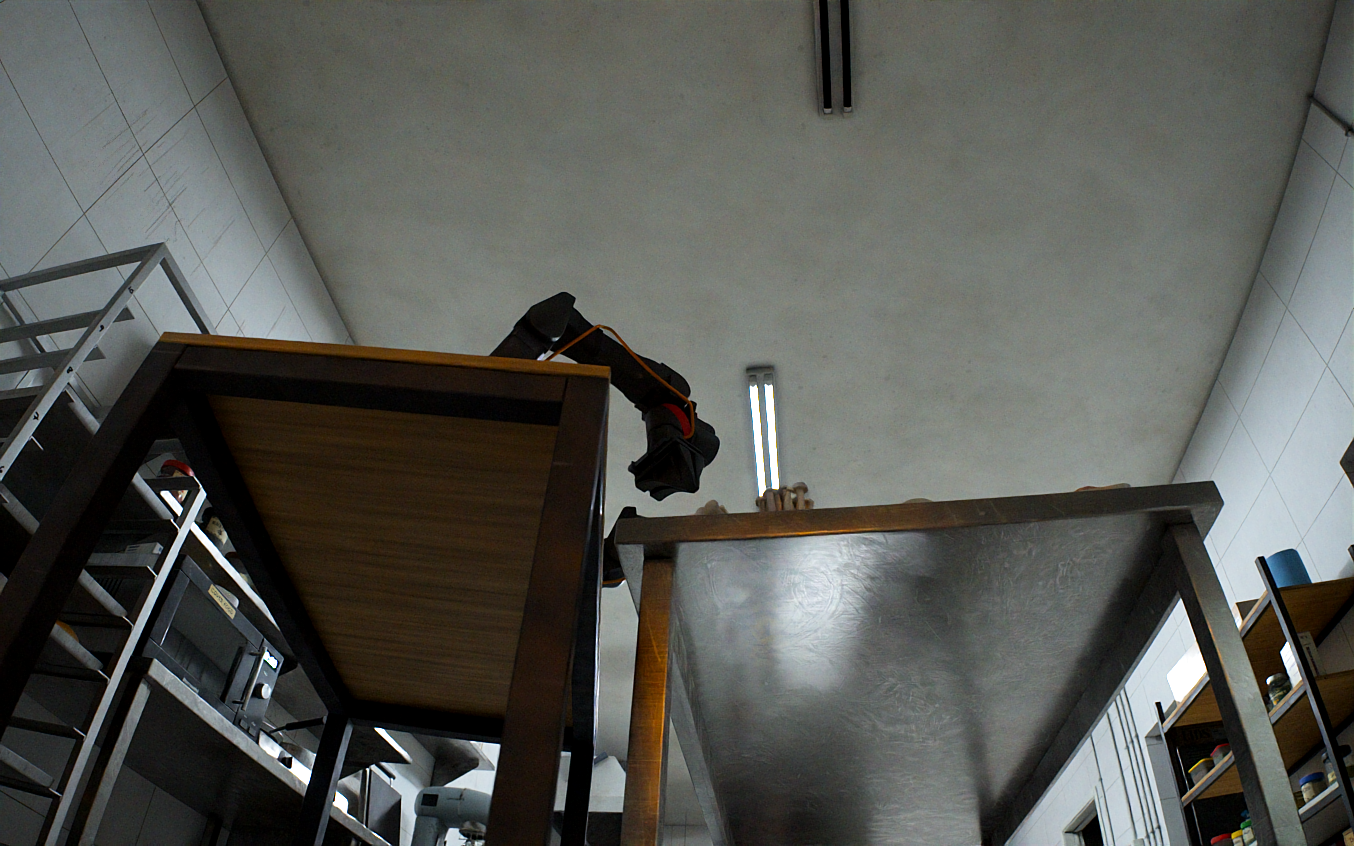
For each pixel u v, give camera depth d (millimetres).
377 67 2684
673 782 7495
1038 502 906
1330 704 2266
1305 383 2712
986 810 1648
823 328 3428
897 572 978
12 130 1741
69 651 1303
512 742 506
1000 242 3044
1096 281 3129
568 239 3186
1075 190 2841
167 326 2404
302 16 2542
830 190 2949
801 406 3770
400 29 2580
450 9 2526
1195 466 3714
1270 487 3011
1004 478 4046
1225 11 2252
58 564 568
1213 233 2892
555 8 2515
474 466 859
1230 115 2523
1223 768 2619
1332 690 2184
